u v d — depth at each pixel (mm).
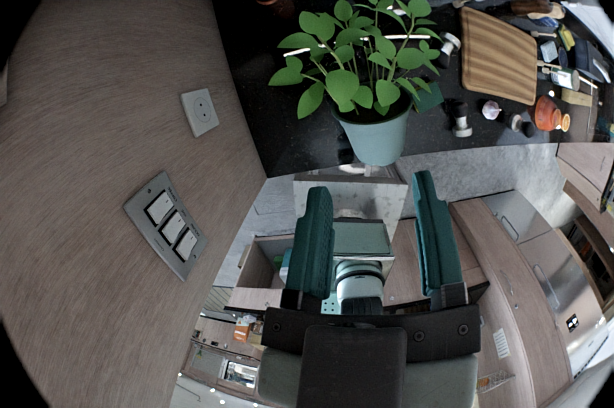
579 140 308
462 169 1427
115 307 110
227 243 354
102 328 82
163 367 133
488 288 946
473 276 1047
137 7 107
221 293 3072
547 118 303
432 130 461
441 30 303
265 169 570
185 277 225
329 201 142
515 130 388
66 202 76
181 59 240
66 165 76
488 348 768
